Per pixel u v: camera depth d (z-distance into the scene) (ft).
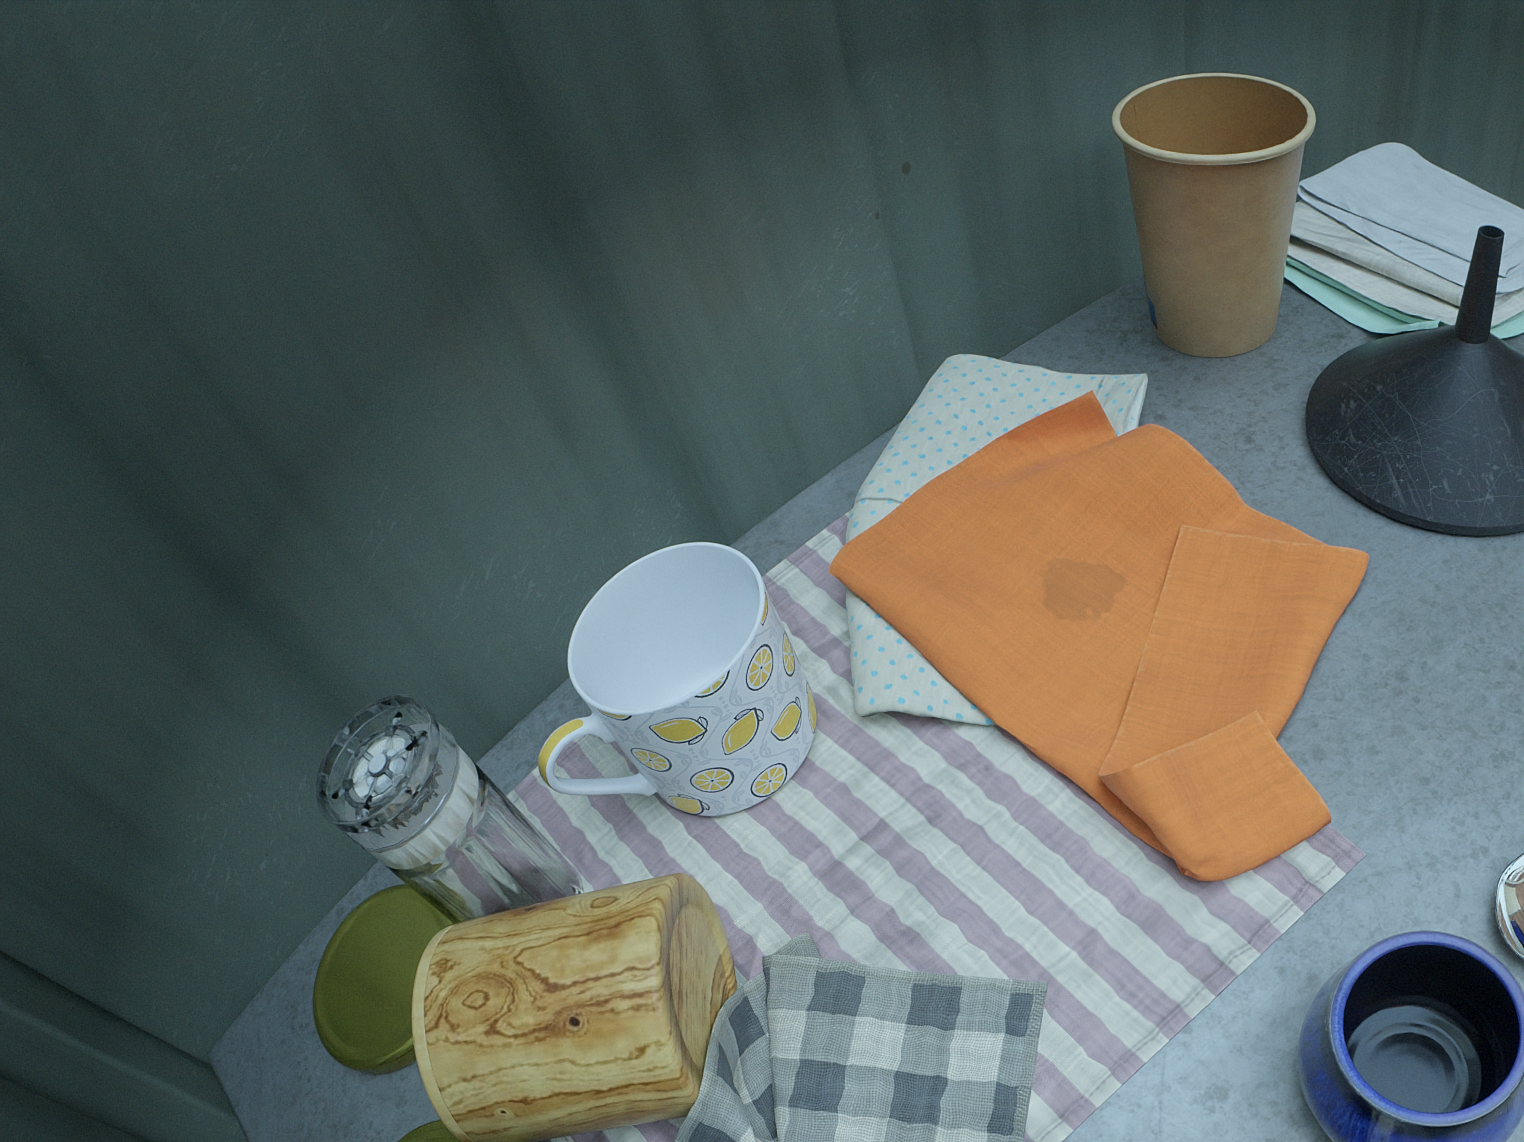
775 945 1.568
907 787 1.626
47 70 0.445
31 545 0.910
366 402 1.162
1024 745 1.641
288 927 1.675
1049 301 1.976
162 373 0.879
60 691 1.041
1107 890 1.587
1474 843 1.612
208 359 0.921
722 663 1.648
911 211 1.661
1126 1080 1.525
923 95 1.466
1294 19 1.702
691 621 1.549
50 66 0.445
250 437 1.053
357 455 1.212
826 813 1.616
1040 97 1.546
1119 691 1.648
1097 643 1.662
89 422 0.867
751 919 1.577
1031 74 1.492
